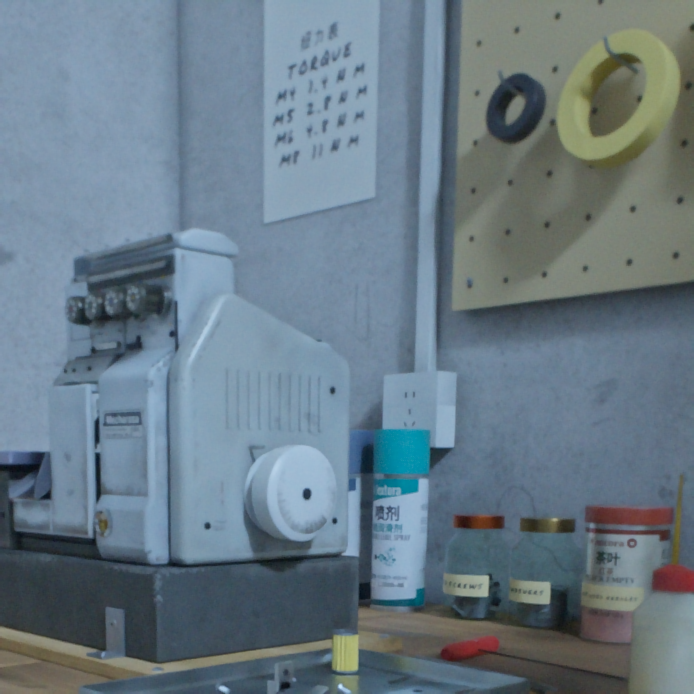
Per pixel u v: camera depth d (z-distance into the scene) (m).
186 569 0.830
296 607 0.914
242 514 0.859
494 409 1.230
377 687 0.791
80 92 1.468
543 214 1.127
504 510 1.237
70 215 1.485
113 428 0.853
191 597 0.836
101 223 1.519
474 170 1.183
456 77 1.212
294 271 1.441
